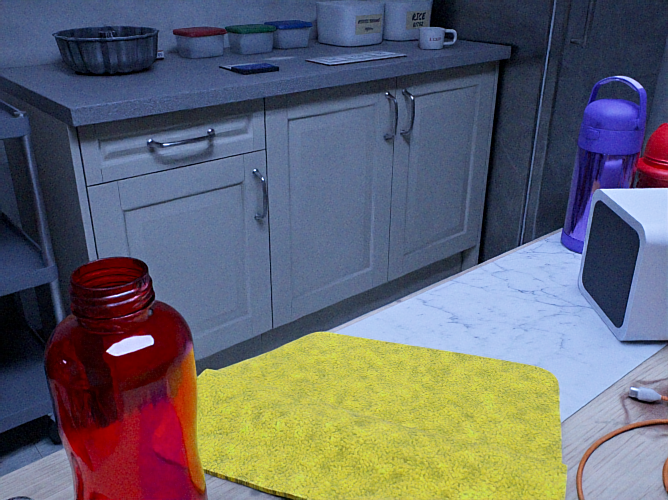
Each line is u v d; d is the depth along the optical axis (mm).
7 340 1931
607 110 743
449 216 2387
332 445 475
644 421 521
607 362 599
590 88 2306
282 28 2106
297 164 1848
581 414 534
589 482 467
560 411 535
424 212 2285
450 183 2328
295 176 1859
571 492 458
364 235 2123
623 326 622
